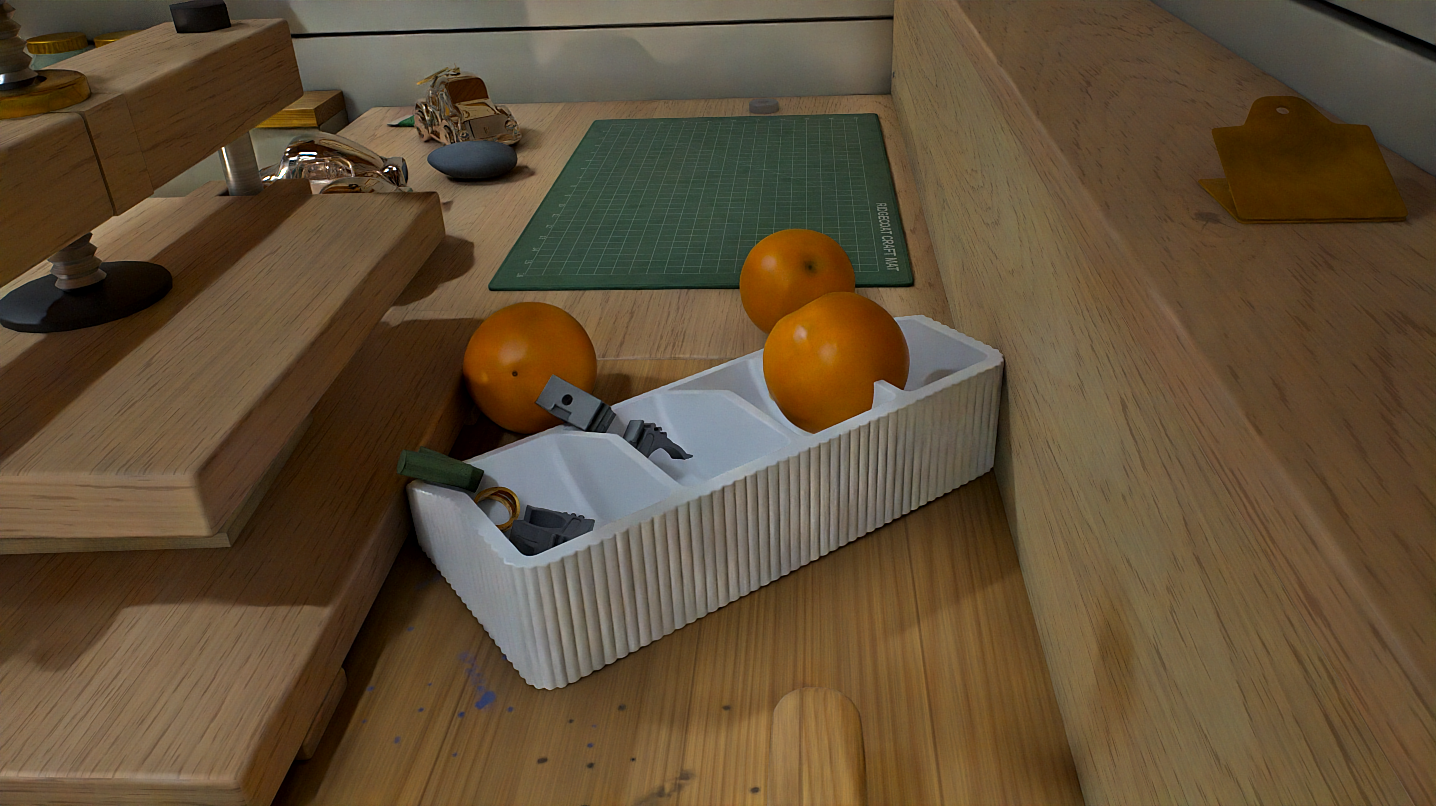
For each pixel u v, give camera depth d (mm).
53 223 391
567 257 812
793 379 502
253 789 352
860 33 1186
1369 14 373
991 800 367
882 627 445
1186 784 266
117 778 346
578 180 975
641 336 694
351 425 537
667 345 681
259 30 548
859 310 503
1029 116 414
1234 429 215
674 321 712
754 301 650
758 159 1007
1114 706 328
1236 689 235
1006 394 506
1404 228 294
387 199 565
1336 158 312
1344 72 390
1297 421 210
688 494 425
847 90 1217
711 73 1219
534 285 768
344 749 399
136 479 339
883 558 484
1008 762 381
